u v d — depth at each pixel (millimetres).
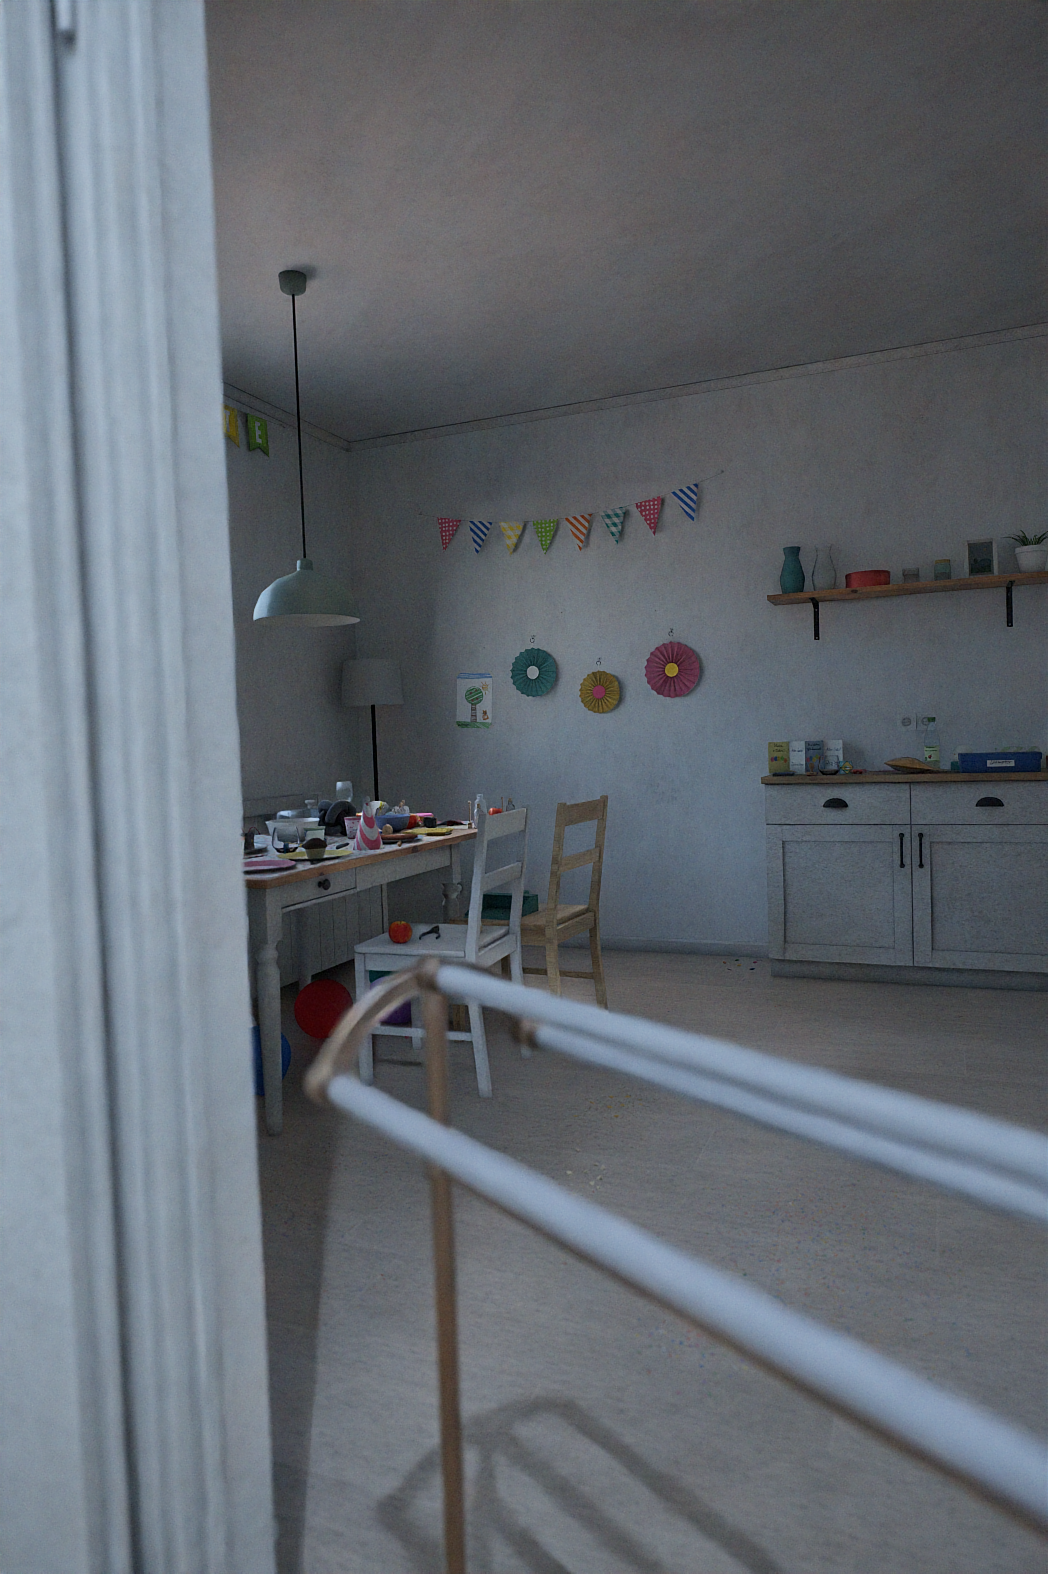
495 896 3830
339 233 3290
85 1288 912
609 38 2415
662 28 2387
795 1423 1585
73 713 895
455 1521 999
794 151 2913
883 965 4296
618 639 5056
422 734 5517
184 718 967
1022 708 4366
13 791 887
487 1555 1349
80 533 931
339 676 5494
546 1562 1334
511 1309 1929
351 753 5594
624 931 5124
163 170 970
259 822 4760
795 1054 3386
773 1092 640
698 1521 1394
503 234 3333
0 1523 933
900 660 4548
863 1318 1860
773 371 4667
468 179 3000
